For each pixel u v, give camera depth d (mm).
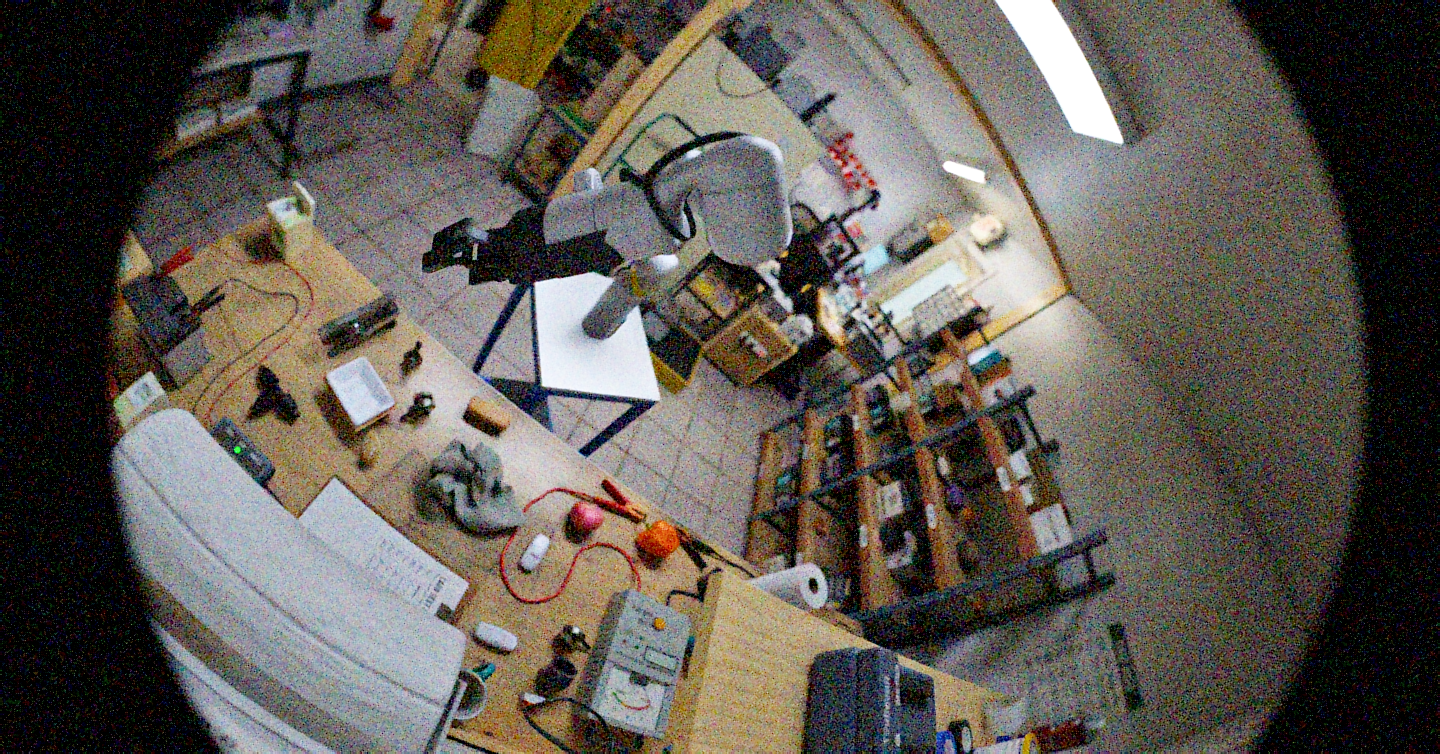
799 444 2919
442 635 208
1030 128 1307
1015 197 2206
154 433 95
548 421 1506
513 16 2131
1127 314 1467
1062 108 882
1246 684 503
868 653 284
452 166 2048
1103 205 1132
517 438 796
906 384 2238
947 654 1514
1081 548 1015
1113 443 1499
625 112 1974
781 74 3510
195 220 732
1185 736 573
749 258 312
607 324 1062
